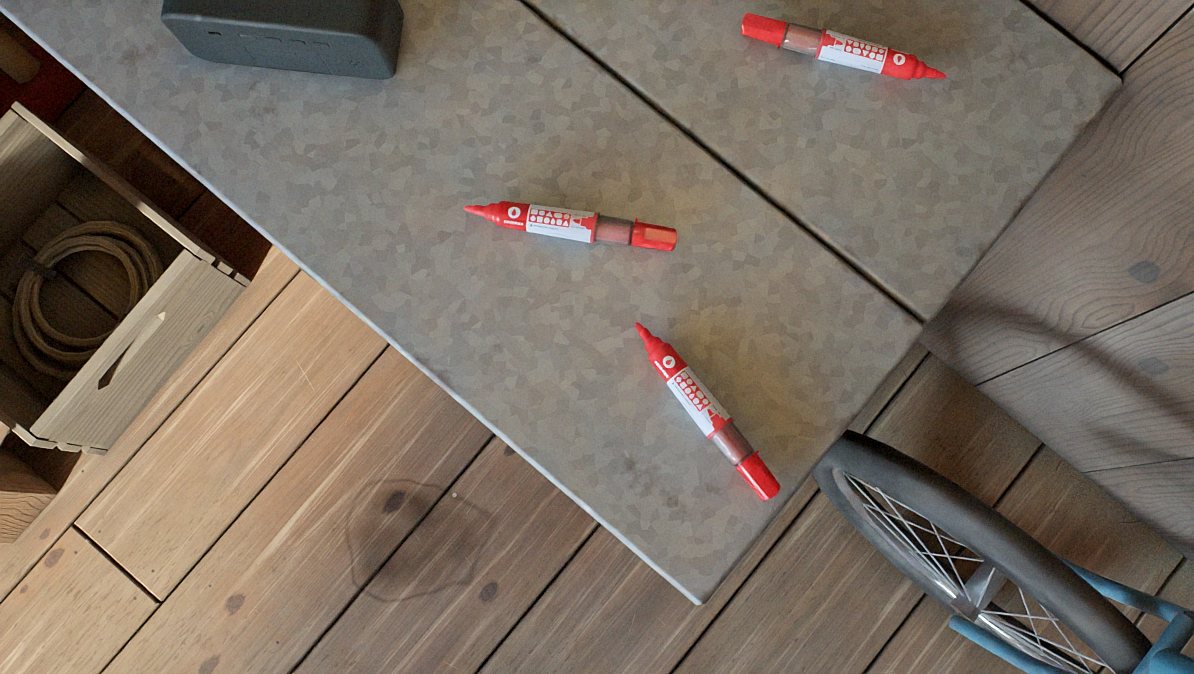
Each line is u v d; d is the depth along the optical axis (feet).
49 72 5.371
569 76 2.666
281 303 5.450
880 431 5.363
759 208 2.618
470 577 5.259
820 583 5.257
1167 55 2.517
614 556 5.274
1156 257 3.257
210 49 2.581
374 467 5.334
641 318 2.579
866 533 5.094
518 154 2.637
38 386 5.360
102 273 5.442
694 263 2.599
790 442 2.538
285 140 2.641
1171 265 3.236
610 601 5.243
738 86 2.663
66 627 5.222
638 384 2.557
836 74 2.668
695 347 2.570
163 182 5.539
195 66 2.668
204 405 5.376
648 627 5.226
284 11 2.424
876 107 2.656
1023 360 4.658
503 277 2.593
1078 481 5.329
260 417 5.368
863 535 5.121
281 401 5.380
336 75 2.665
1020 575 3.686
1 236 5.337
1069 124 2.650
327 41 2.463
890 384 5.396
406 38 2.679
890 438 5.358
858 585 5.256
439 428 5.362
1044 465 5.340
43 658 5.201
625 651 5.210
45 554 5.277
